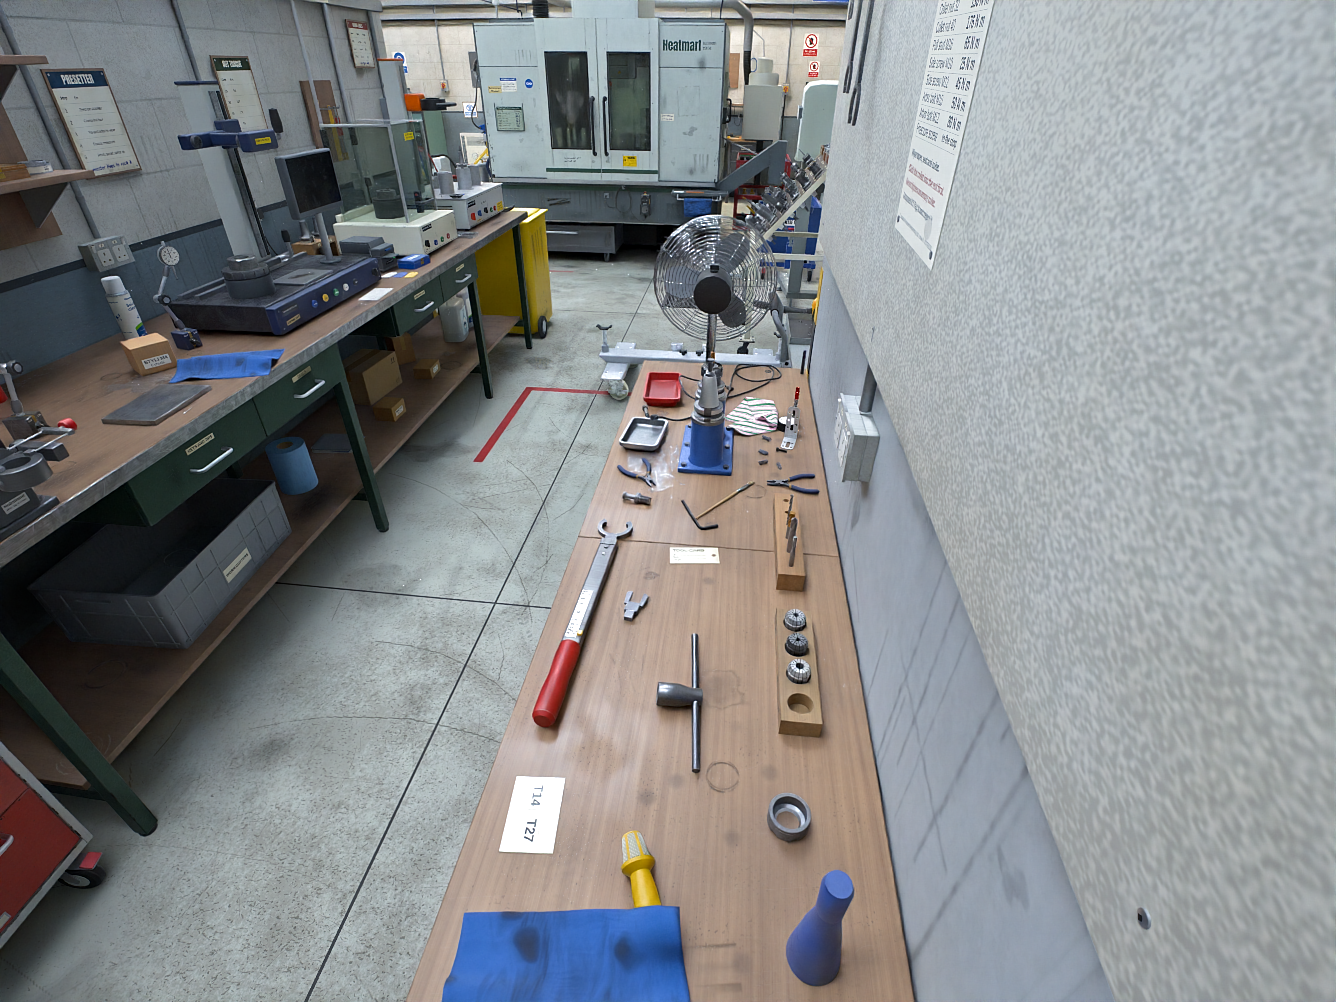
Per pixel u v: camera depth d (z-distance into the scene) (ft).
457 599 7.712
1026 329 1.434
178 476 5.177
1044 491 1.304
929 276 2.196
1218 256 0.858
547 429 11.374
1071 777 1.125
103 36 6.475
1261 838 0.722
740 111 30.751
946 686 1.984
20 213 5.794
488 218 12.446
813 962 1.945
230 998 4.313
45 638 6.108
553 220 20.451
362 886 4.963
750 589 3.571
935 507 1.974
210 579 6.285
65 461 4.647
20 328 5.956
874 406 3.257
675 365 6.264
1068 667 1.165
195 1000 4.294
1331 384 0.678
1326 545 0.672
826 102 13.964
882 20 3.269
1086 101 1.226
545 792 2.543
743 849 2.369
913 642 2.347
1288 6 0.753
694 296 6.477
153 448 4.871
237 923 4.712
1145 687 0.950
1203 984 0.784
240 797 5.555
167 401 5.404
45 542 6.347
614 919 2.125
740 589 3.570
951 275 1.968
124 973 4.409
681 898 2.223
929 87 2.318
